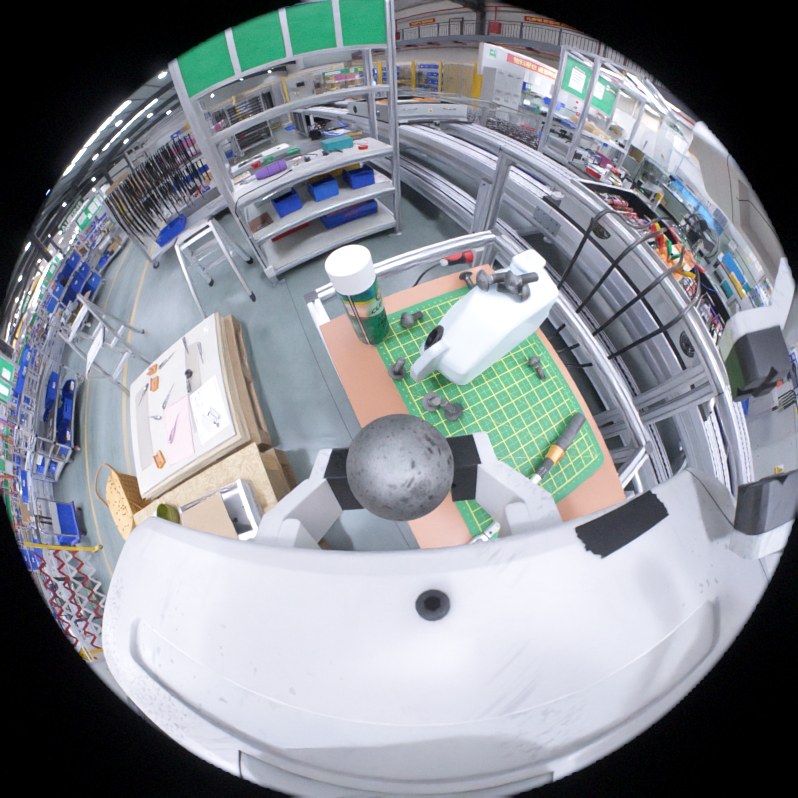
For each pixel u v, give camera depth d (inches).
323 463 3.40
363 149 38.44
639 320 27.65
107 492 34.88
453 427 16.64
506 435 16.39
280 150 41.31
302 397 52.76
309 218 49.14
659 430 48.12
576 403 16.90
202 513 31.10
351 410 51.76
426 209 71.37
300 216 47.57
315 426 50.92
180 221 67.32
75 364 63.54
